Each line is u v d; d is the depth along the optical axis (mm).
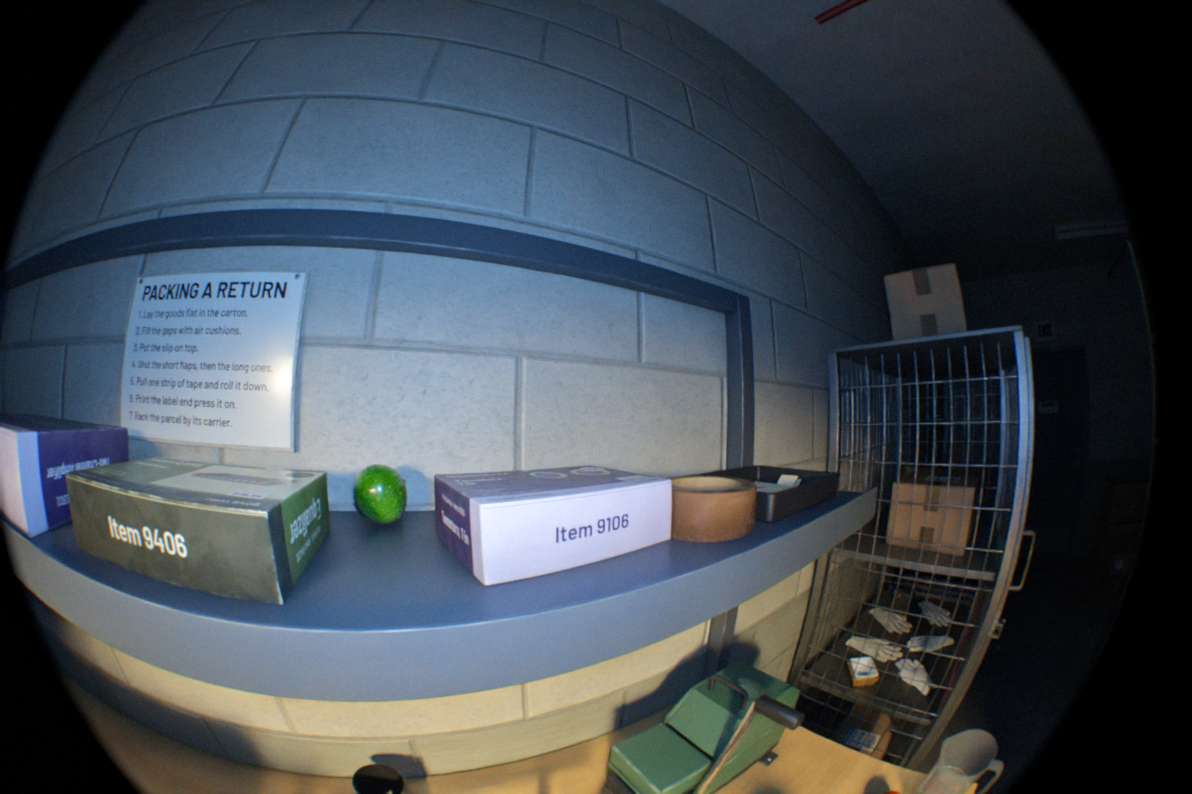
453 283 454
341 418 384
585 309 543
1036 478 1468
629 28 653
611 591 225
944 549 575
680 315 632
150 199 212
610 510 290
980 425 2198
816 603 819
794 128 1038
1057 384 1257
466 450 455
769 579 271
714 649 617
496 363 478
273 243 320
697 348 648
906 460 1446
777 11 654
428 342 438
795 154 986
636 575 251
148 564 100
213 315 290
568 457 520
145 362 232
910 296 676
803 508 388
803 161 1014
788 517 370
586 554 274
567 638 181
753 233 770
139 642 56
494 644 162
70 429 87
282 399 338
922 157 1095
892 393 1304
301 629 118
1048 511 1216
